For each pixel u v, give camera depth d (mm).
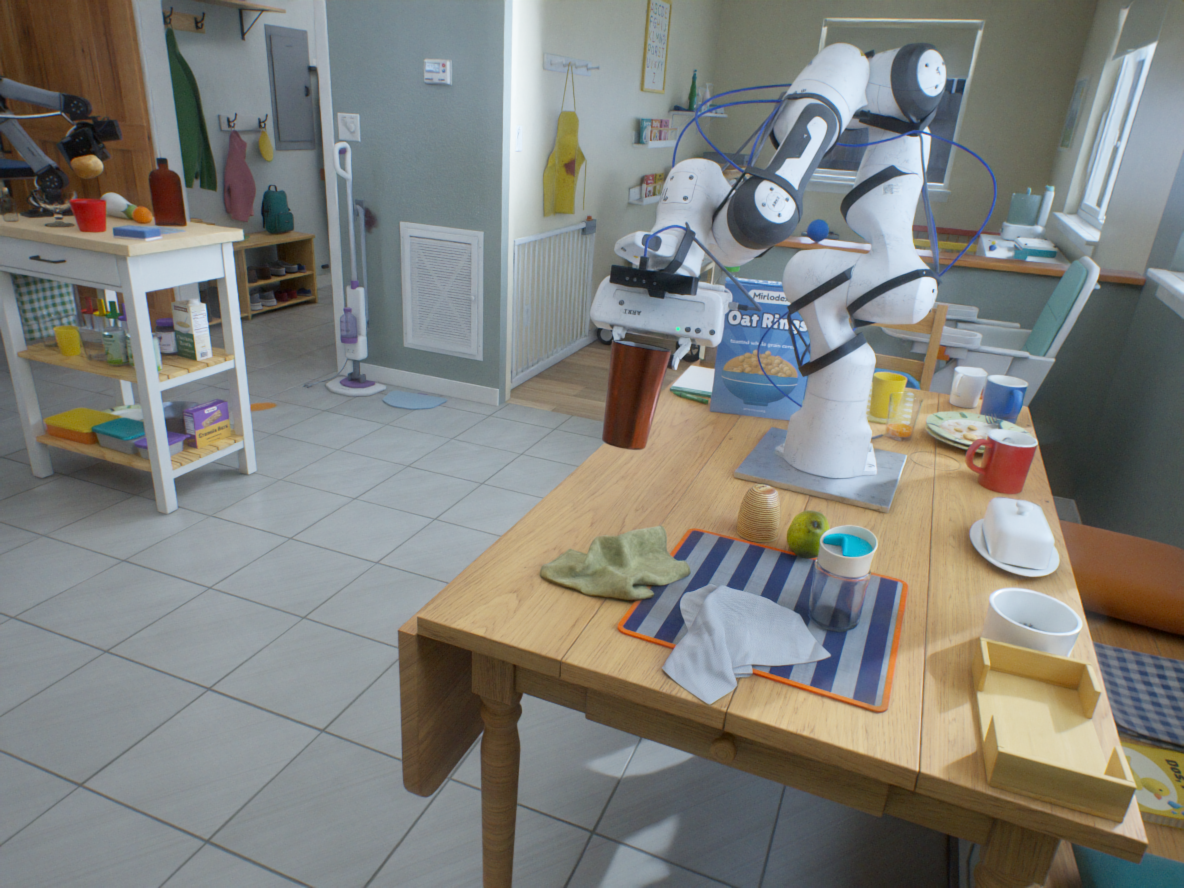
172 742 1839
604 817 1712
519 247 3941
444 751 1204
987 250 4474
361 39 3620
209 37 4873
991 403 1838
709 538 1269
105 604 2302
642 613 1069
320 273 6146
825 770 941
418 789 1153
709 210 1232
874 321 1407
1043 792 813
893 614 1103
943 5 5862
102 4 4029
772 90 6455
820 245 3161
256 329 4976
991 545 1250
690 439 1660
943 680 983
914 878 1622
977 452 1684
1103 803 796
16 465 3076
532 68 3792
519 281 4003
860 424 1478
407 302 3971
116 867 1545
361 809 1695
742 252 1231
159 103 4192
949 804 914
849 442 1478
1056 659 965
